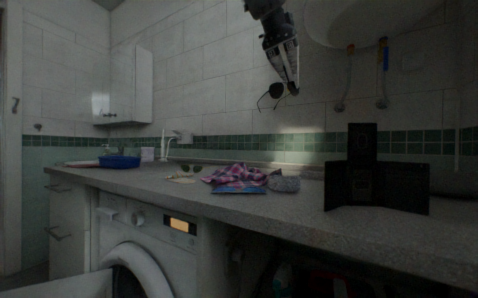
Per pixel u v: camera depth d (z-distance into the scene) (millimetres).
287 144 882
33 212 1344
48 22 1399
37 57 1350
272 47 487
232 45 1046
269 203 345
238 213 303
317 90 813
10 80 1231
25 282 1183
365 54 722
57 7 1443
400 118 667
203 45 1160
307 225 249
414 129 648
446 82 607
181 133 1227
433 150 623
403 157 663
